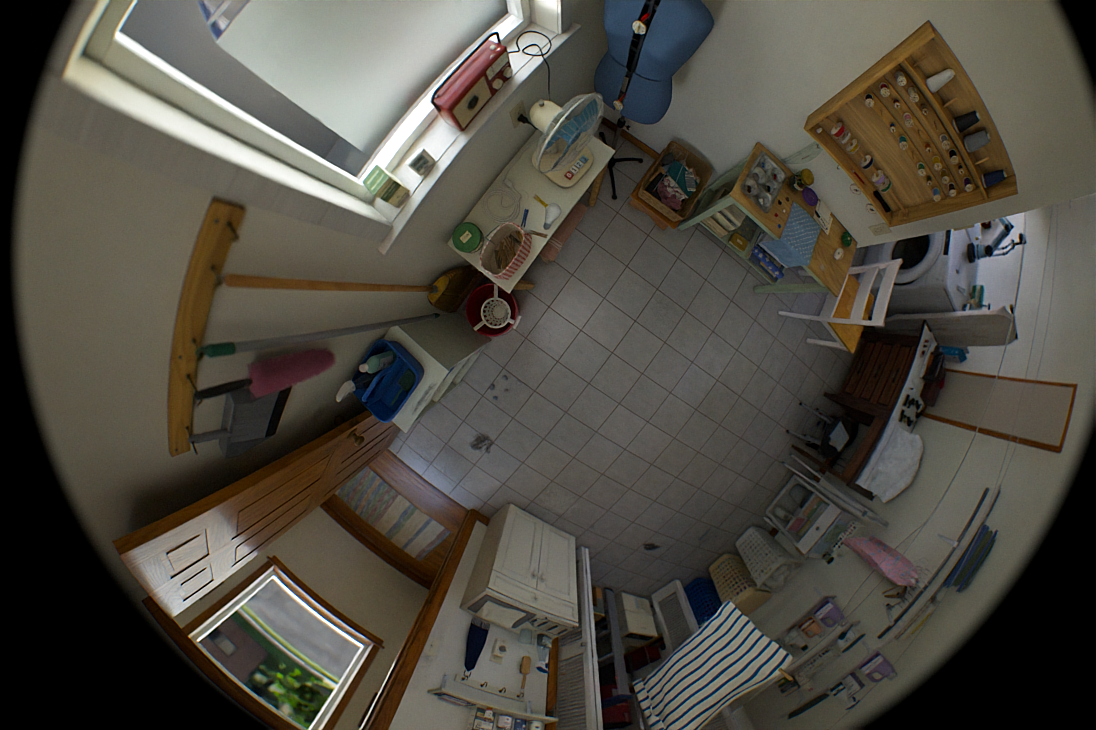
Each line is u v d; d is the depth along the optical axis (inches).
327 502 69.26
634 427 73.69
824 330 75.68
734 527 68.67
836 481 60.10
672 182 63.46
